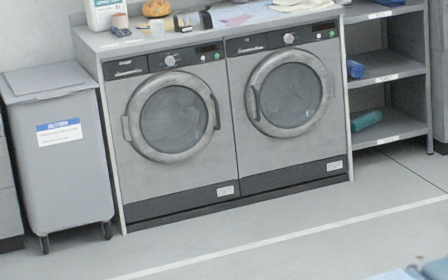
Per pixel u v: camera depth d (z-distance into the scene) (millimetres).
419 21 5200
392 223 4573
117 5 4765
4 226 4599
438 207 4687
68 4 4938
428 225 4513
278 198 4992
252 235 4608
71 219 4578
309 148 4967
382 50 5570
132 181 4694
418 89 5369
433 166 5181
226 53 4666
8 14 4853
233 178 4872
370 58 5437
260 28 4642
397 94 5620
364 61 5392
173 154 4681
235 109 4766
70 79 4510
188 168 4773
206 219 4838
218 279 4225
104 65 4476
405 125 5354
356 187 5022
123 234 4751
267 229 4654
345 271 4174
